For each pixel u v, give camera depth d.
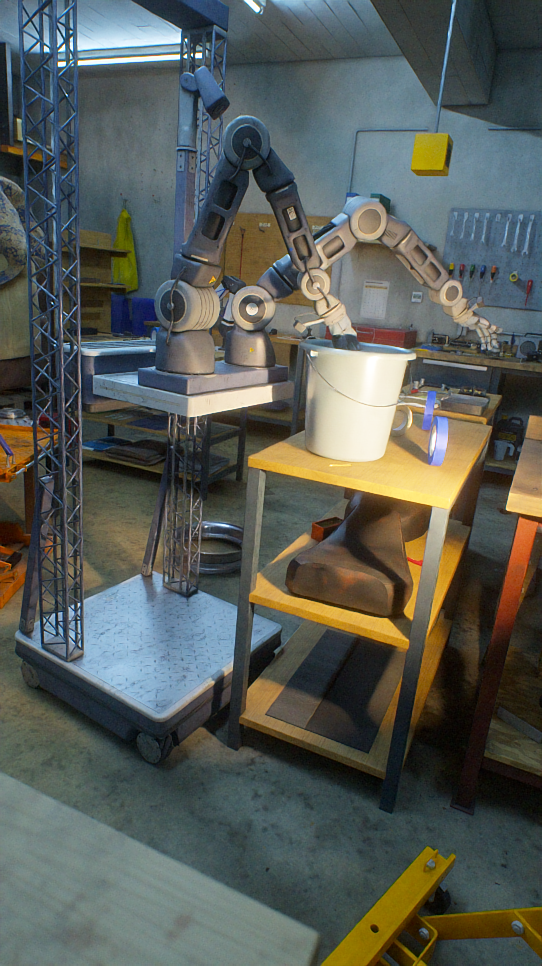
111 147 5.587
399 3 2.924
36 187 6.029
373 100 4.601
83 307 3.930
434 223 4.639
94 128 5.610
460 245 4.590
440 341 4.741
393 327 4.955
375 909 1.219
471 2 3.233
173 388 1.409
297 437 1.703
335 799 1.600
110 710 1.669
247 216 5.210
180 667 1.780
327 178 4.877
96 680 1.692
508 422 4.571
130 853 0.424
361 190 4.794
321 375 1.419
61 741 1.711
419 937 1.229
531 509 1.299
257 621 2.056
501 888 1.398
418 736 1.856
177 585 2.215
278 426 5.597
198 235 1.334
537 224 4.353
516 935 1.077
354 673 1.928
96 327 4.079
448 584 1.738
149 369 1.452
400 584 1.508
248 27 4.197
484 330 1.828
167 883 0.405
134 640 1.889
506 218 4.423
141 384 1.462
